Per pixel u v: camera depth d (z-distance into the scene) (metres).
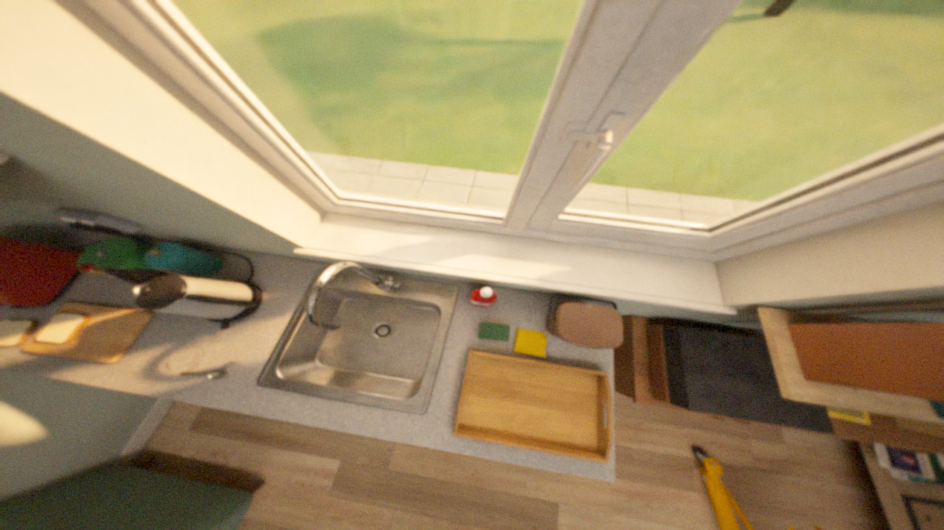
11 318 0.790
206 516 0.991
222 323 0.745
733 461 1.333
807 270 0.501
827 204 0.425
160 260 0.725
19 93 0.256
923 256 0.373
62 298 0.819
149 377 0.716
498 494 1.272
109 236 0.924
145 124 0.349
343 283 0.841
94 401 1.130
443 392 0.701
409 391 0.756
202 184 0.433
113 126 0.321
